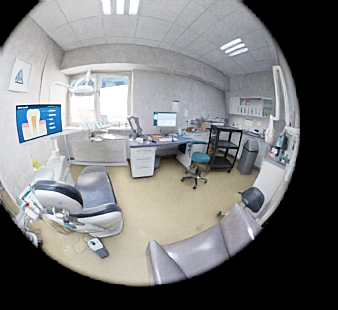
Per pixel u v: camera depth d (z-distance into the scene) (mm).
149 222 745
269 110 834
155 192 1291
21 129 293
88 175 1047
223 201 761
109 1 444
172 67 1847
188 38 1185
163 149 2412
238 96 2012
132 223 728
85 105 2089
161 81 2115
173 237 487
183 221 686
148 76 2042
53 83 717
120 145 2010
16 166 366
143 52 1679
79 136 1964
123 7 600
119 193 1247
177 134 2244
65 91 1794
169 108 2260
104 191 827
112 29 1064
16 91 403
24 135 320
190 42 1292
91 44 1386
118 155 2041
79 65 1476
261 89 1013
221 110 2666
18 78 370
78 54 1411
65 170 862
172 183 1480
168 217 795
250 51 580
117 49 1570
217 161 1684
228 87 2303
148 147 1573
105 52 1536
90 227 206
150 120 2220
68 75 1768
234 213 216
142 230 629
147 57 1715
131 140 1734
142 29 1122
